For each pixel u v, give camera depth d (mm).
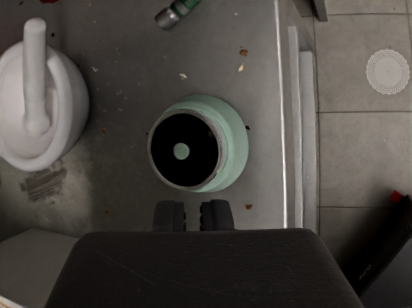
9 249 275
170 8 231
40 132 262
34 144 270
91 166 290
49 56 223
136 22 253
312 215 987
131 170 277
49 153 236
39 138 274
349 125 1060
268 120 236
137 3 250
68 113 229
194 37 241
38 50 201
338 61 1035
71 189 302
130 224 287
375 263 900
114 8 257
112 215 292
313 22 1035
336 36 1021
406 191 1036
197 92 248
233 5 228
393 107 1006
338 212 1119
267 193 245
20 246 283
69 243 297
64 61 232
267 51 227
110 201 290
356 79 1027
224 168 231
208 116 225
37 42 195
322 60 1050
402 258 789
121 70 264
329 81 1055
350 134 1064
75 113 236
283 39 231
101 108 276
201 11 236
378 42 983
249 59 232
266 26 224
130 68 261
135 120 268
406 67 969
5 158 254
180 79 250
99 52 268
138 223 284
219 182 235
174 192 268
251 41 229
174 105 236
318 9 872
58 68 223
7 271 237
